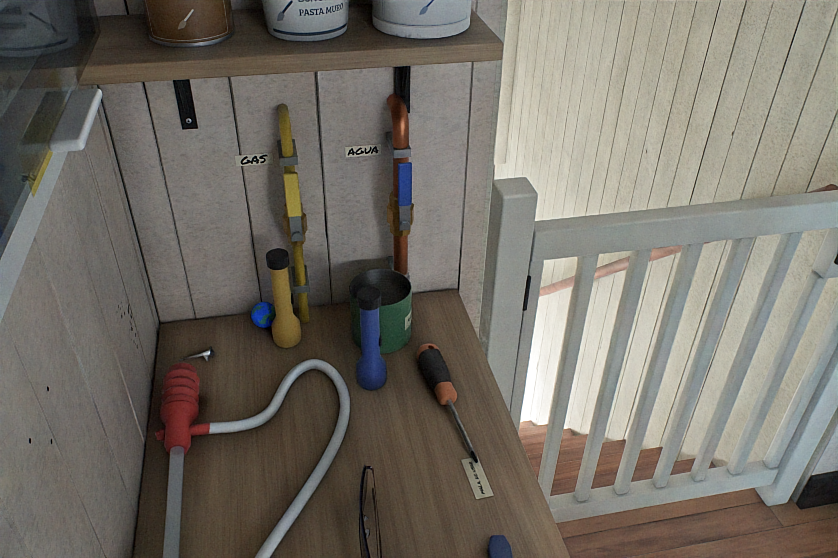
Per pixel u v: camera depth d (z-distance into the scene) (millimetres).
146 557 783
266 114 944
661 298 2404
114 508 743
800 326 1463
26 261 572
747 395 1999
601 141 2714
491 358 1309
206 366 1024
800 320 1452
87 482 664
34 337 571
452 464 890
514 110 3639
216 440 915
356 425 939
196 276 1069
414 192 1061
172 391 920
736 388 1543
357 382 1002
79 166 757
